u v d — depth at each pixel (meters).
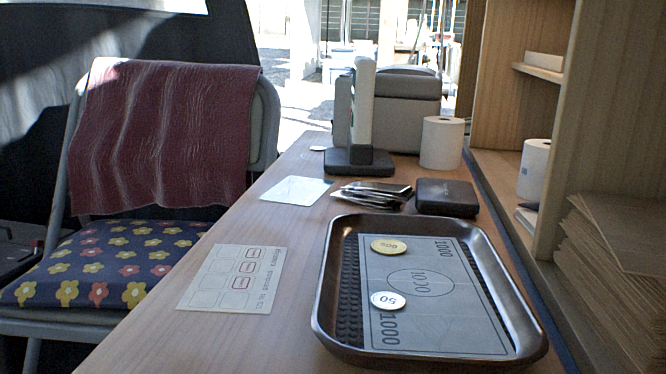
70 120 0.998
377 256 0.347
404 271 0.327
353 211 0.450
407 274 0.323
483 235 0.367
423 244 0.371
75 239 0.882
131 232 0.908
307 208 0.453
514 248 0.435
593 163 0.350
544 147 0.496
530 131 0.720
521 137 0.725
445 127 0.576
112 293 0.742
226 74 0.984
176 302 0.293
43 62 1.291
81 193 0.979
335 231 0.375
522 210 0.465
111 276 0.762
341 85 0.643
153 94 0.985
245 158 0.950
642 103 0.334
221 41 1.163
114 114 0.985
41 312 0.748
